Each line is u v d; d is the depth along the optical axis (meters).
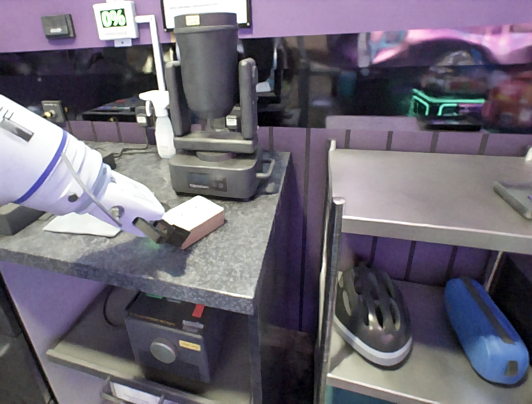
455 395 0.611
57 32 0.911
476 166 0.655
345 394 0.819
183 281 0.412
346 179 0.633
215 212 0.515
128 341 0.714
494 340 0.603
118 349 0.697
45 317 0.697
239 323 0.745
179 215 0.511
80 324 0.765
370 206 0.530
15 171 0.287
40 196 0.311
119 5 0.815
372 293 0.860
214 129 0.862
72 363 0.662
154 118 0.906
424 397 0.611
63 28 0.902
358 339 0.674
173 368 0.616
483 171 0.631
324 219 0.875
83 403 0.832
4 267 0.599
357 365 0.676
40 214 0.585
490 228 0.453
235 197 0.598
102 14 0.838
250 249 0.469
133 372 0.646
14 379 0.722
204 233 0.501
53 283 0.715
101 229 0.529
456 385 0.628
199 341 0.558
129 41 0.871
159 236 0.382
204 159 0.618
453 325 0.722
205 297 0.403
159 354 0.587
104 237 0.516
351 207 0.530
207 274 0.423
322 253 0.920
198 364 0.586
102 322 0.767
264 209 0.576
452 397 0.608
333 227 0.515
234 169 0.576
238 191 0.590
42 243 0.509
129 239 0.508
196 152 0.644
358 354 0.699
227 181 0.589
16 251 0.495
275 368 0.722
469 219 0.477
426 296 0.840
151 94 0.799
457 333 0.704
